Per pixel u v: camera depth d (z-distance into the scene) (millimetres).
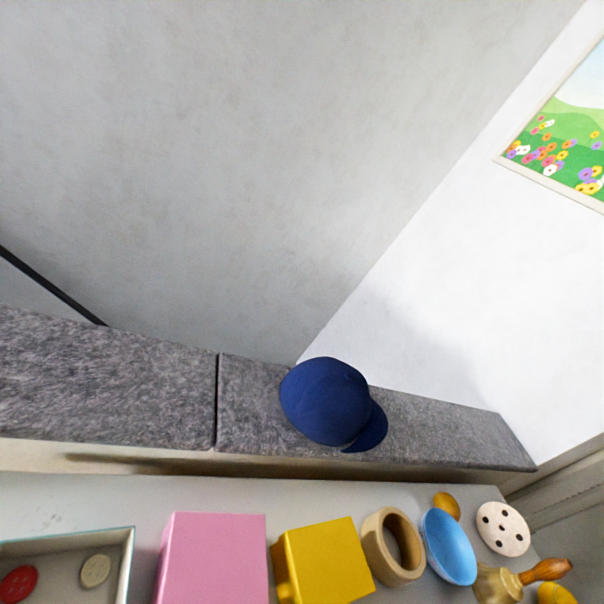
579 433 797
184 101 1088
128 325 1673
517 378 955
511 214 1124
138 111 1083
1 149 1082
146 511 386
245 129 1178
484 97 1260
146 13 934
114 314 1611
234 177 1282
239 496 454
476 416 873
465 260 1232
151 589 338
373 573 469
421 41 1101
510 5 1082
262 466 528
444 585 518
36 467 404
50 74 982
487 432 840
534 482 964
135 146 1148
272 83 1101
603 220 884
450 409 827
